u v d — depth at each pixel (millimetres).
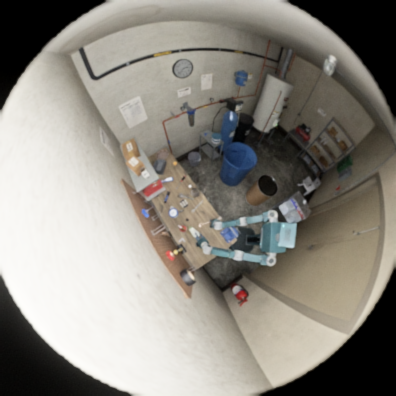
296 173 2742
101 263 212
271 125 2455
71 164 265
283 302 656
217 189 2596
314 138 2340
